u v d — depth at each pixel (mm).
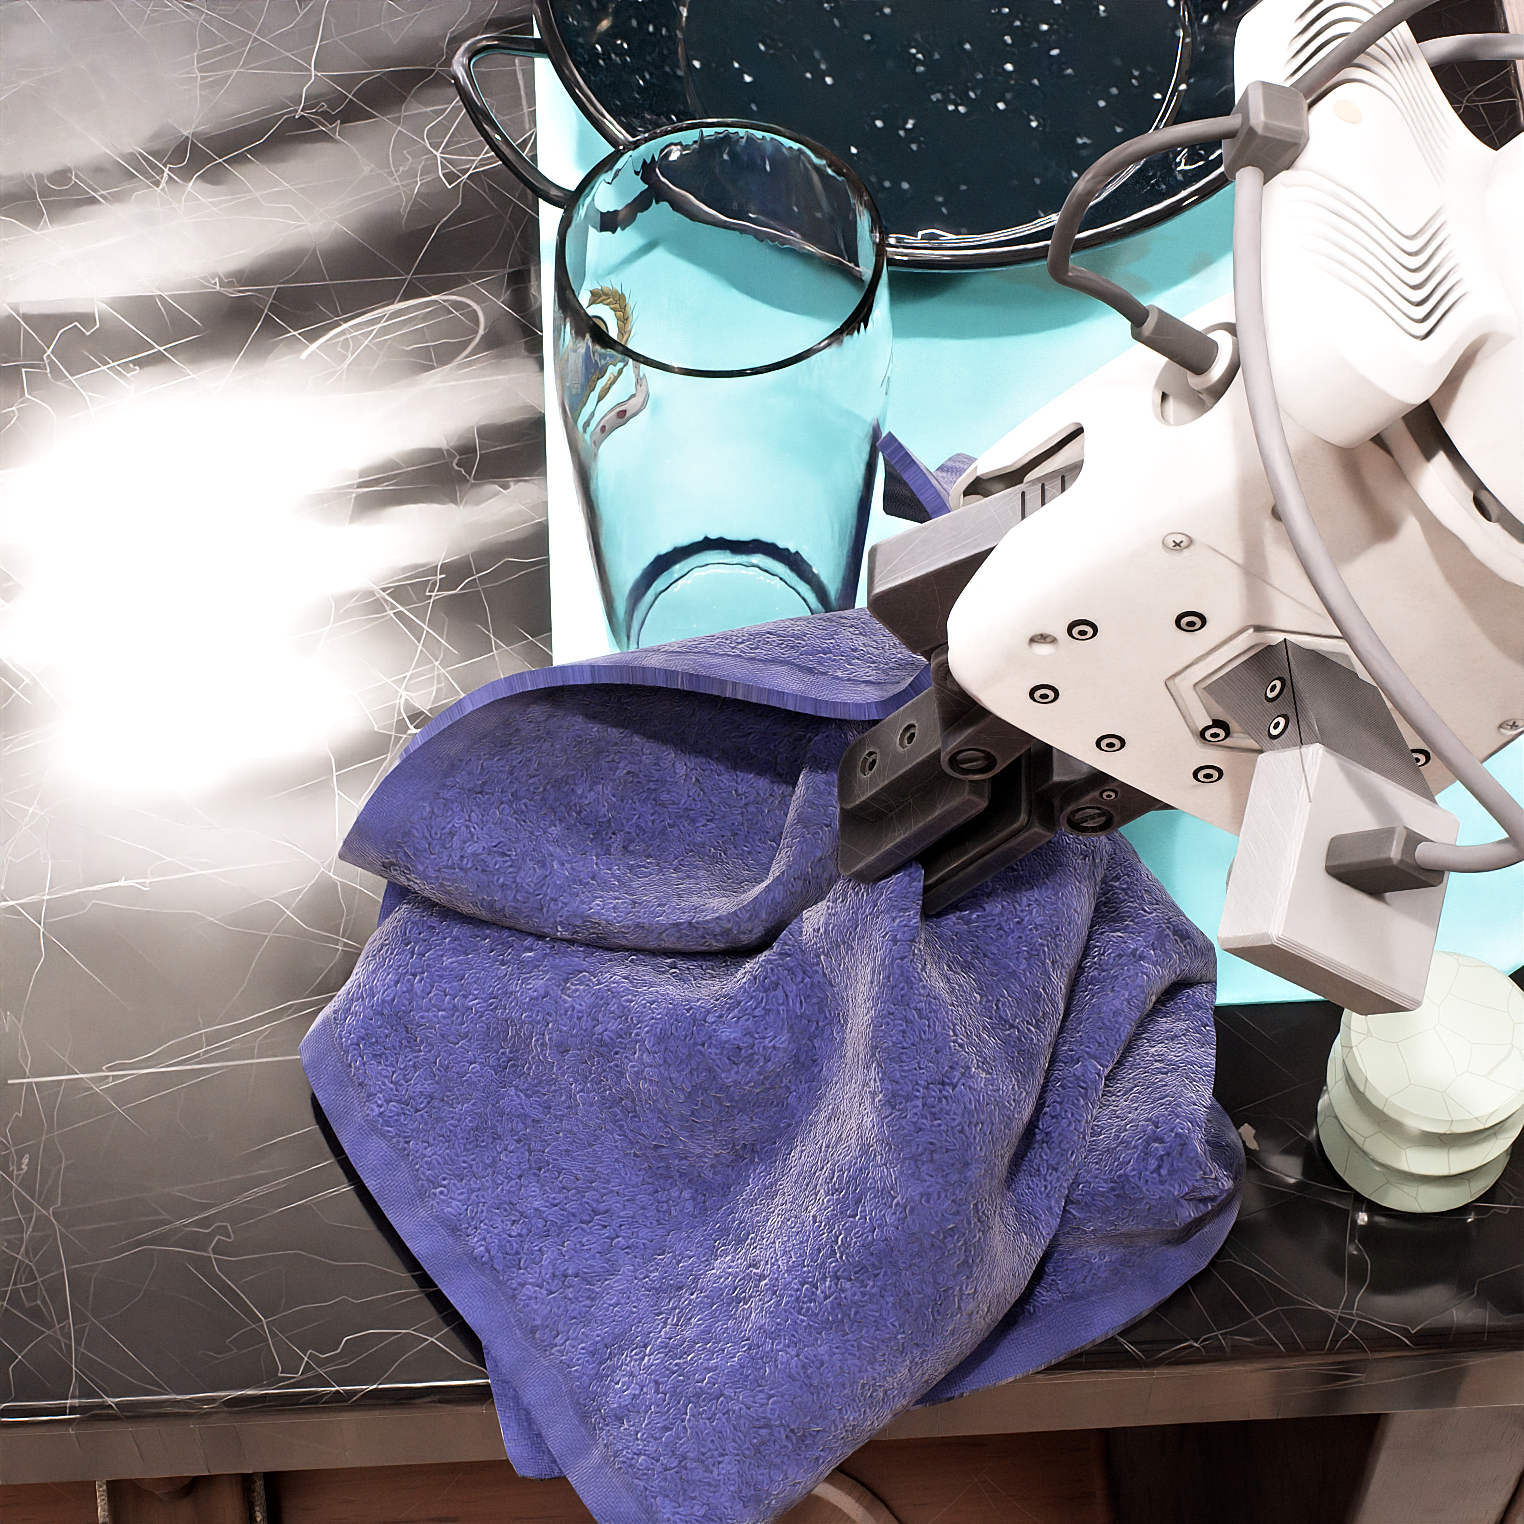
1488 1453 956
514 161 884
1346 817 639
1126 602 663
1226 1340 788
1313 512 642
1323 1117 807
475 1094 794
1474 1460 960
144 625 880
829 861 791
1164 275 929
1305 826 634
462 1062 794
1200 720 688
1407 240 602
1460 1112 767
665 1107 777
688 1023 774
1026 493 686
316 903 842
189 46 971
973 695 687
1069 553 662
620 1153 785
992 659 678
